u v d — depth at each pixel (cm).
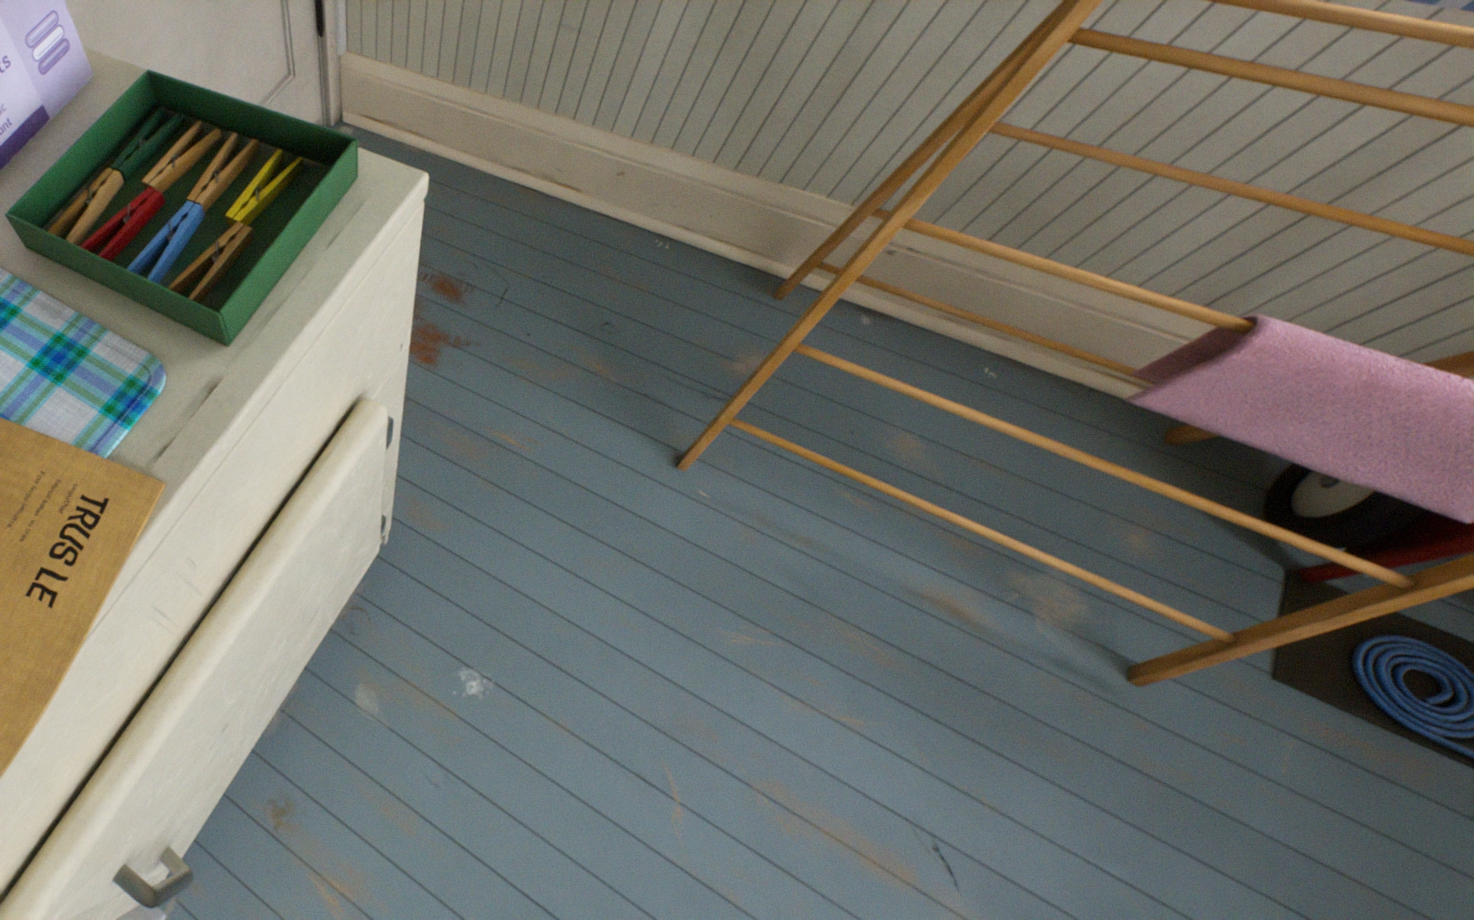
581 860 103.2
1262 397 75.4
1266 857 93.0
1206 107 91.8
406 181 48.2
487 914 101.7
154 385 42.8
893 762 103.4
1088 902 93.3
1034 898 94.3
